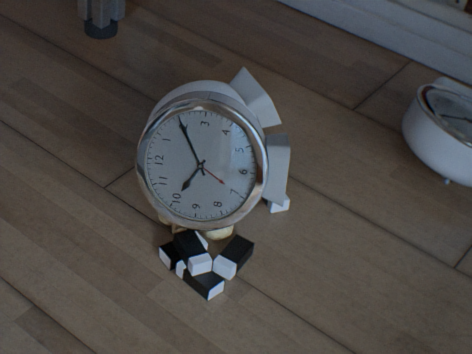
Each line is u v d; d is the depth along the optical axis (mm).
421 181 911
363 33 1134
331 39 1136
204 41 1119
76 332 734
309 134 969
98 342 726
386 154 946
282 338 737
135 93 1019
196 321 748
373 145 957
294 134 968
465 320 761
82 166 908
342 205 876
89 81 1035
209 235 821
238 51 1103
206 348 726
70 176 895
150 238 827
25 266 792
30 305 755
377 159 938
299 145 952
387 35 1110
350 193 891
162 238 828
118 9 1102
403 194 893
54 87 1022
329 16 1160
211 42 1117
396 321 757
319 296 777
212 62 1079
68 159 916
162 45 1107
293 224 851
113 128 963
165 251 794
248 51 1104
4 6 1170
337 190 894
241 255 794
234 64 1078
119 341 728
